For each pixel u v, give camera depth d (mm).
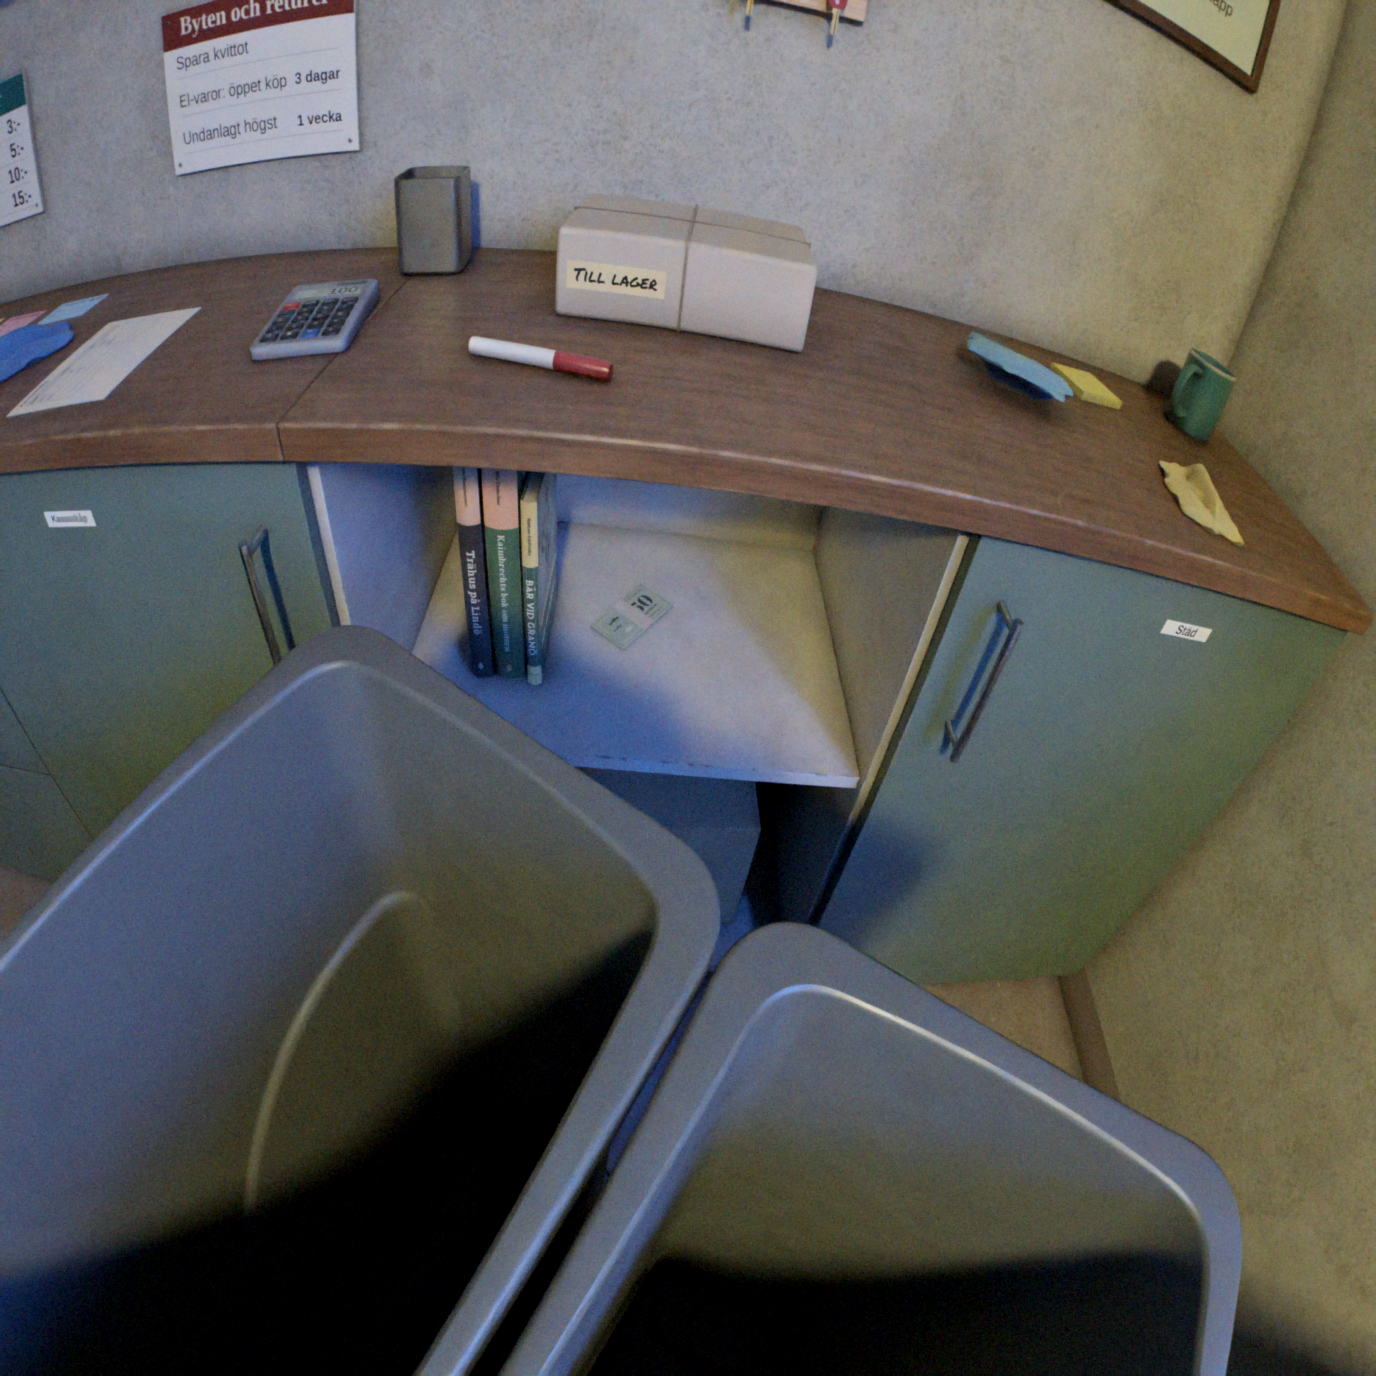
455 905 458
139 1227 310
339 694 355
